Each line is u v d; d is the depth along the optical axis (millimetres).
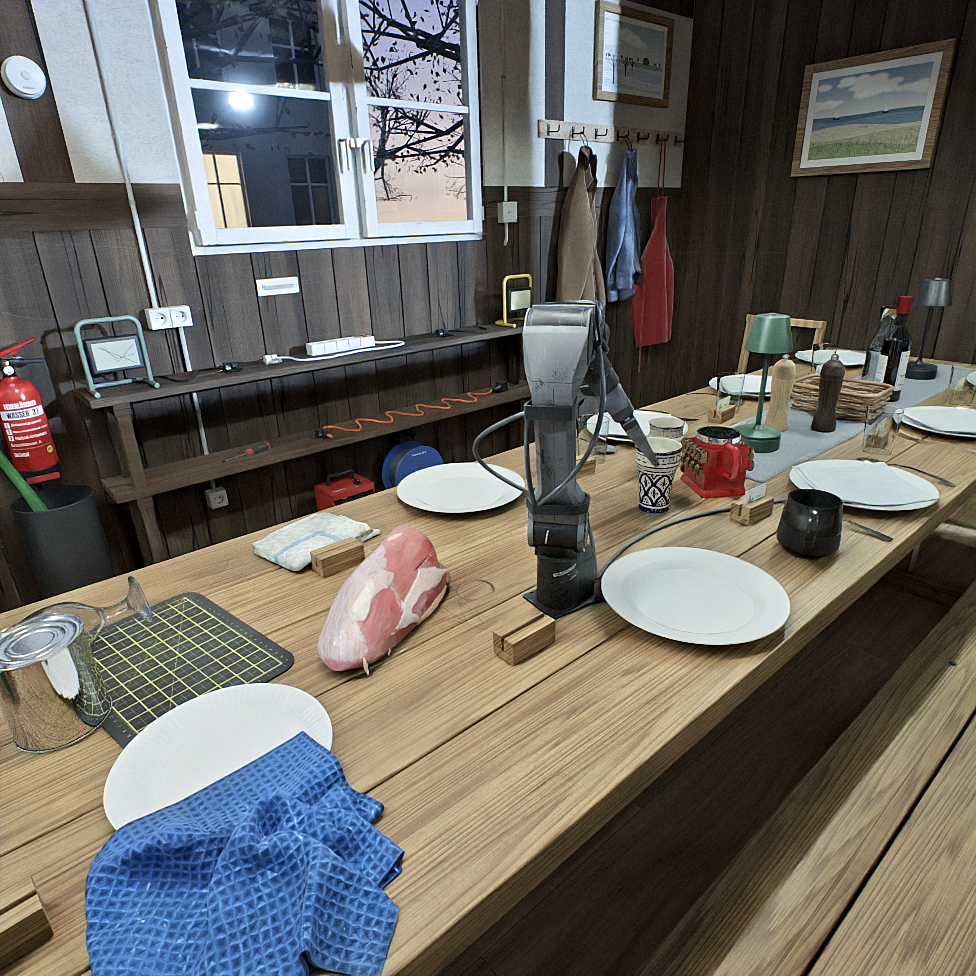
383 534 1219
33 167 1997
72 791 682
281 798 611
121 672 858
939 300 2083
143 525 2291
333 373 2855
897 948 800
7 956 520
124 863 567
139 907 553
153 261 2282
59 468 2154
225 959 510
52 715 721
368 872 580
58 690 717
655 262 3962
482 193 3135
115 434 2279
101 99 2062
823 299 3604
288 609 991
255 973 509
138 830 616
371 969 510
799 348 3775
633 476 1453
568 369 793
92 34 1995
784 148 3546
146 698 809
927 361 2435
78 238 2124
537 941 1264
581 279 3471
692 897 1337
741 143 3711
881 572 1105
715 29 3650
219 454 2550
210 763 710
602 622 938
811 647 2086
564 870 1400
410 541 991
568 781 677
